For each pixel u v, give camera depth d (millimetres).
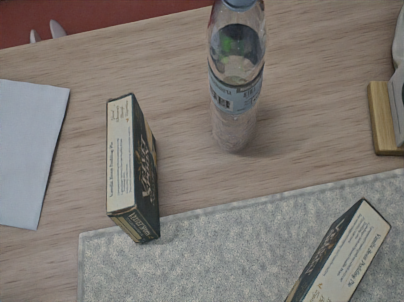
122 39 506
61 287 398
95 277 395
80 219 422
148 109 465
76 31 887
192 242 401
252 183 422
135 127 359
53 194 435
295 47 481
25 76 496
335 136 435
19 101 471
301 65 471
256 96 348
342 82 459
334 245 302
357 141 430
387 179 409
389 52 468
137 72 486
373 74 459
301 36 486
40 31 895
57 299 394
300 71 468
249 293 378
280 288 378
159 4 898
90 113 469
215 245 398
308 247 390
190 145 444
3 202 434
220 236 401
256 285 381
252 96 341
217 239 400
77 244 413
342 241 302
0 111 473
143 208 344
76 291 395
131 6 902
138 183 341
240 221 405
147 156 387
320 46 479
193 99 466
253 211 407
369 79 457
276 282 380
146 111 464
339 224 334
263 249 393
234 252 394
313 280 294
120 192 331
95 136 458
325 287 292
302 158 428
